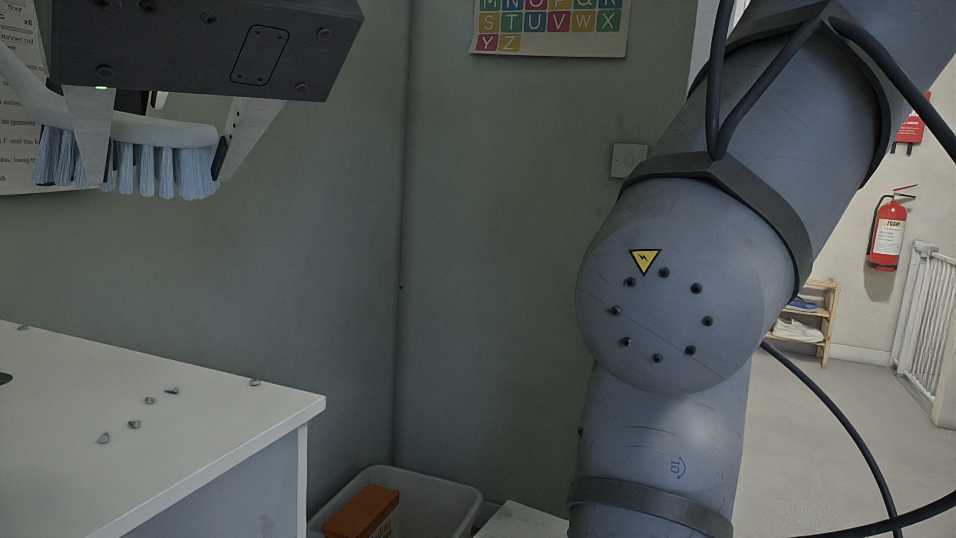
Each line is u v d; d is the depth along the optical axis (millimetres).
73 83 233
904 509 2164
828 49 310
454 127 1727
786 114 317
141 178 330
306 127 1349
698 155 320
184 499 672
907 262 3679
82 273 903
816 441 2668
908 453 2611
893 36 302
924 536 2007
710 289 285
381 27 1584
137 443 488
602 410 424
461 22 1673
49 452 466
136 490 425
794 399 3146
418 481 1719
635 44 1521
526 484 1820
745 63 335
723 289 285
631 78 1537
